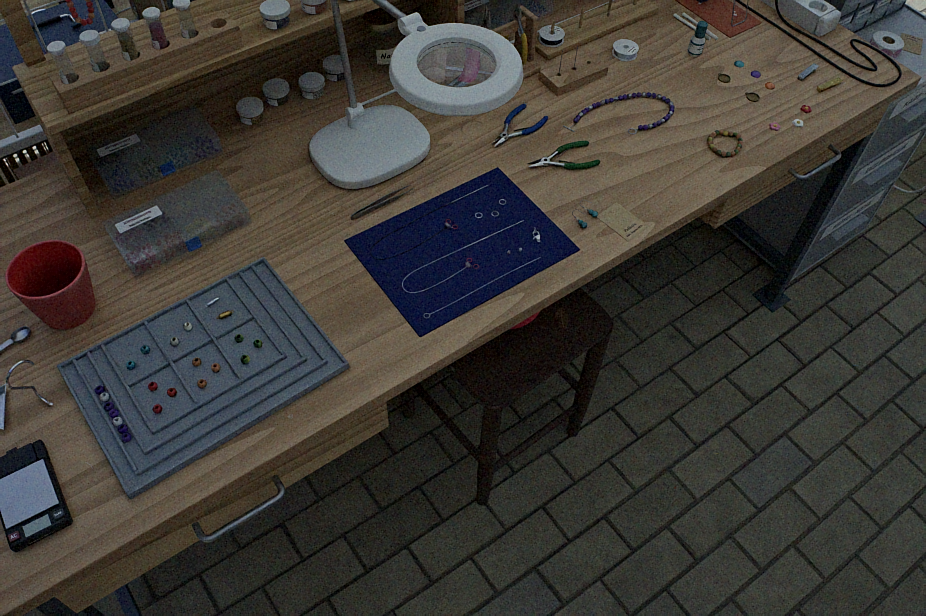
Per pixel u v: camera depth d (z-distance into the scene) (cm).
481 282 120.8
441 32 101.6
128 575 104.1
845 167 173.8
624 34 159.6
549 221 128.5
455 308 117.8
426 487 181.3
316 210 129.0
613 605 166.6
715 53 156.8
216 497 101.5
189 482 100.9
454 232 126.6
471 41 101.8
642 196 132.8
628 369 201.3
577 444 188.7
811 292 217.6
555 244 125.7
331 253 123.8
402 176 134.0
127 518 97.8
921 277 222.6
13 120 138.9
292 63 148.7
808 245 196.4
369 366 111.9
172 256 121.5
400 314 117.3
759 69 154.3
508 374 145.6
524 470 184.4
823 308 214.4
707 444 189.4
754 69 154.2
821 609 166.9
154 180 132.1
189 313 115.5
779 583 170.1
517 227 127.6
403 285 120.1
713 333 208.5
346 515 176.8
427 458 185.5
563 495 180.9
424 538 174.3
